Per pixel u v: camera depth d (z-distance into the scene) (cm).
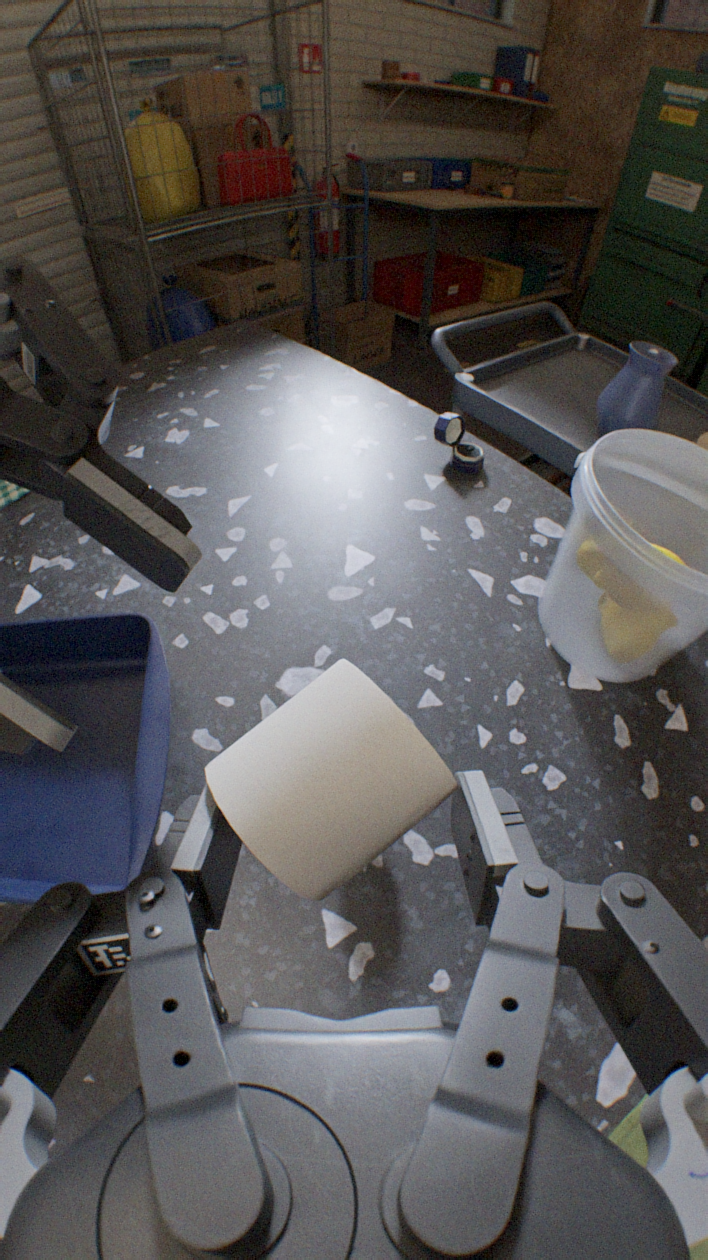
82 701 45.0
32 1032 5.7
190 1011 5.5
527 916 7.5
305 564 54.7
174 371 82.3
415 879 36.5
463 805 11.4
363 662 47.8
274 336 89.6
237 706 45.3
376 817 10.4
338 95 169.1
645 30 148.3
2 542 58.3
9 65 92.5
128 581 53.8
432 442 67.6
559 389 78.0
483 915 9.5
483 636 49.3
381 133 198.3
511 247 289.1
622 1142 23.1
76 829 38.0
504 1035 5.0
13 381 185.4
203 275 171.4
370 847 10.6
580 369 83.4
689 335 220.4
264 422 70.8
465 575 53.7
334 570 54.2
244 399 75.0
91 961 7.7
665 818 38.1
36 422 9.2
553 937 6.9
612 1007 6.9
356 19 139.6
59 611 51.6
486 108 212.6
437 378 238.5
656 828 37.6
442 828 38.8
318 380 78.1
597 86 189.0
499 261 275.9
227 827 11.4
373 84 166.5
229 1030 5.8
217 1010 6.7
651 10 141.2
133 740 42.8
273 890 36.1
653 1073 5.4
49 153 124.1
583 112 207.3
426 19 151.7
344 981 32.1
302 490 61.6
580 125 215.2
